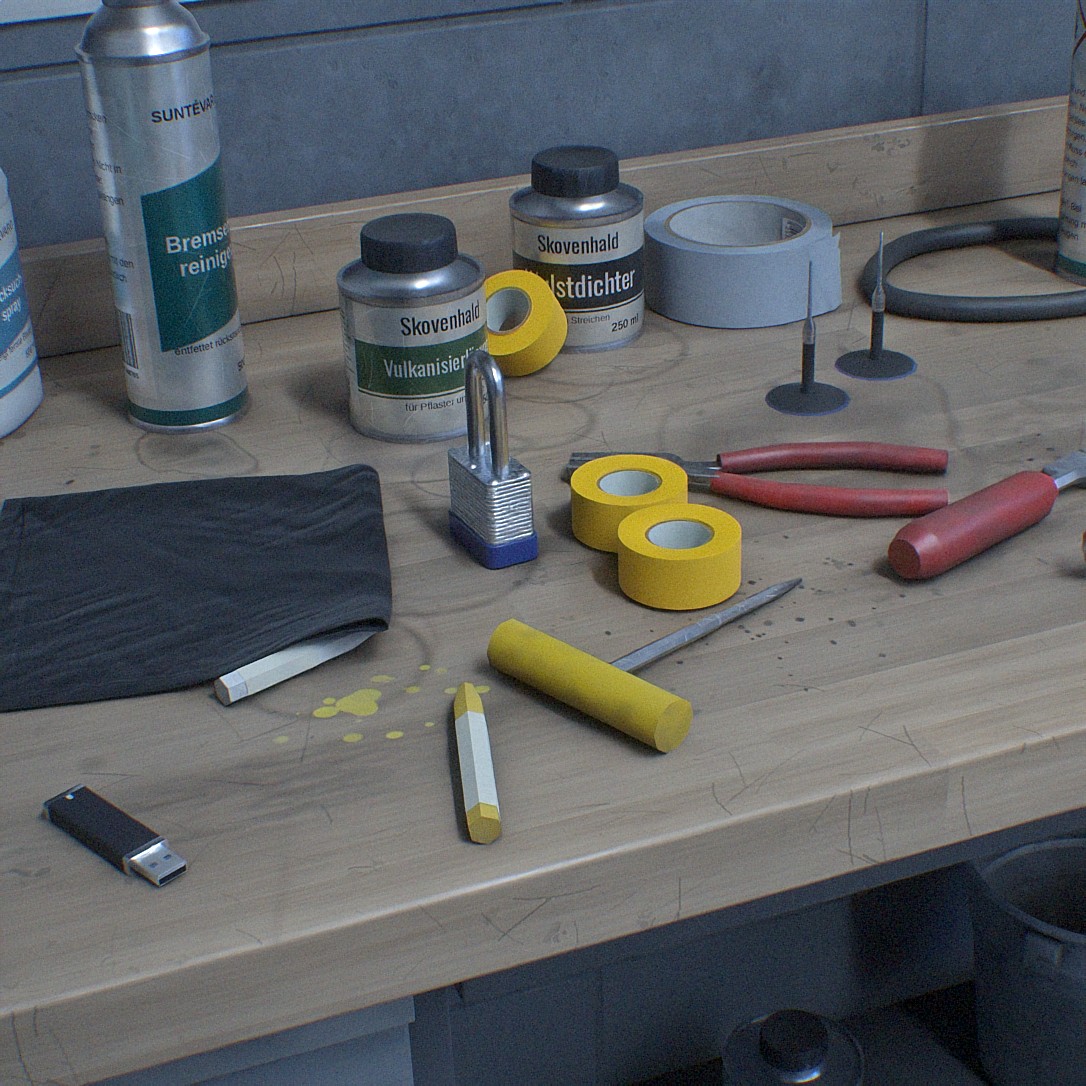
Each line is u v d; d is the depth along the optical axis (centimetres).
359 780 71.3
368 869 66.5
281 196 116.1
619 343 107.9
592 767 71.5
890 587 82.7
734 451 92.9
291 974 64.1
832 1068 136.4
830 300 111.3
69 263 108.1
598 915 67.9
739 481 90.1
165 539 88.1
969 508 83.7
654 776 70.8
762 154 121.0
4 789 71.6
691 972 156.4
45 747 74.0
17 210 110.8
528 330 102.8
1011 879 153.8
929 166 125.8
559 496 91.7
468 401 85.1
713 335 109.3
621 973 153.7
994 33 129.1
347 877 66.1
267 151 114.6
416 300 94.1
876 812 70.6
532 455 95.9
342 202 114.2
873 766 70.8
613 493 88.7
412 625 81.3
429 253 94.7
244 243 111.3
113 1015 62.2
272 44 112.0
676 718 71.7
